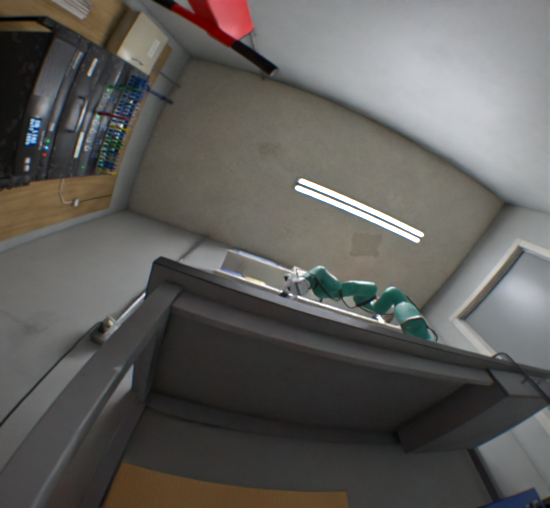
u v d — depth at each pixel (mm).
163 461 464
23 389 438
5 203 730
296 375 561
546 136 672
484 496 540
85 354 658
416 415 707
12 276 747
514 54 393
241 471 517
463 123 999
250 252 2133
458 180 1817
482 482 613
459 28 408
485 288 1806
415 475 629
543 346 1166
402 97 1048
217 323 404
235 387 588
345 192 1892
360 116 1605
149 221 1890
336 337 494
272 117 1616
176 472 449
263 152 1744
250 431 617
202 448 548
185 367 552
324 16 589
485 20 330
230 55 1197
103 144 706
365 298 1171
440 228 2027
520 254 1642
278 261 2175
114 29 655
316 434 676
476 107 793
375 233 2055
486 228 2018
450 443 629
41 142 447
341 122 1632
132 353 259
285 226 2026
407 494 543
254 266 1537
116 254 1272
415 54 638
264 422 662
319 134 1679
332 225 2022
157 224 1901
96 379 203
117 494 173
